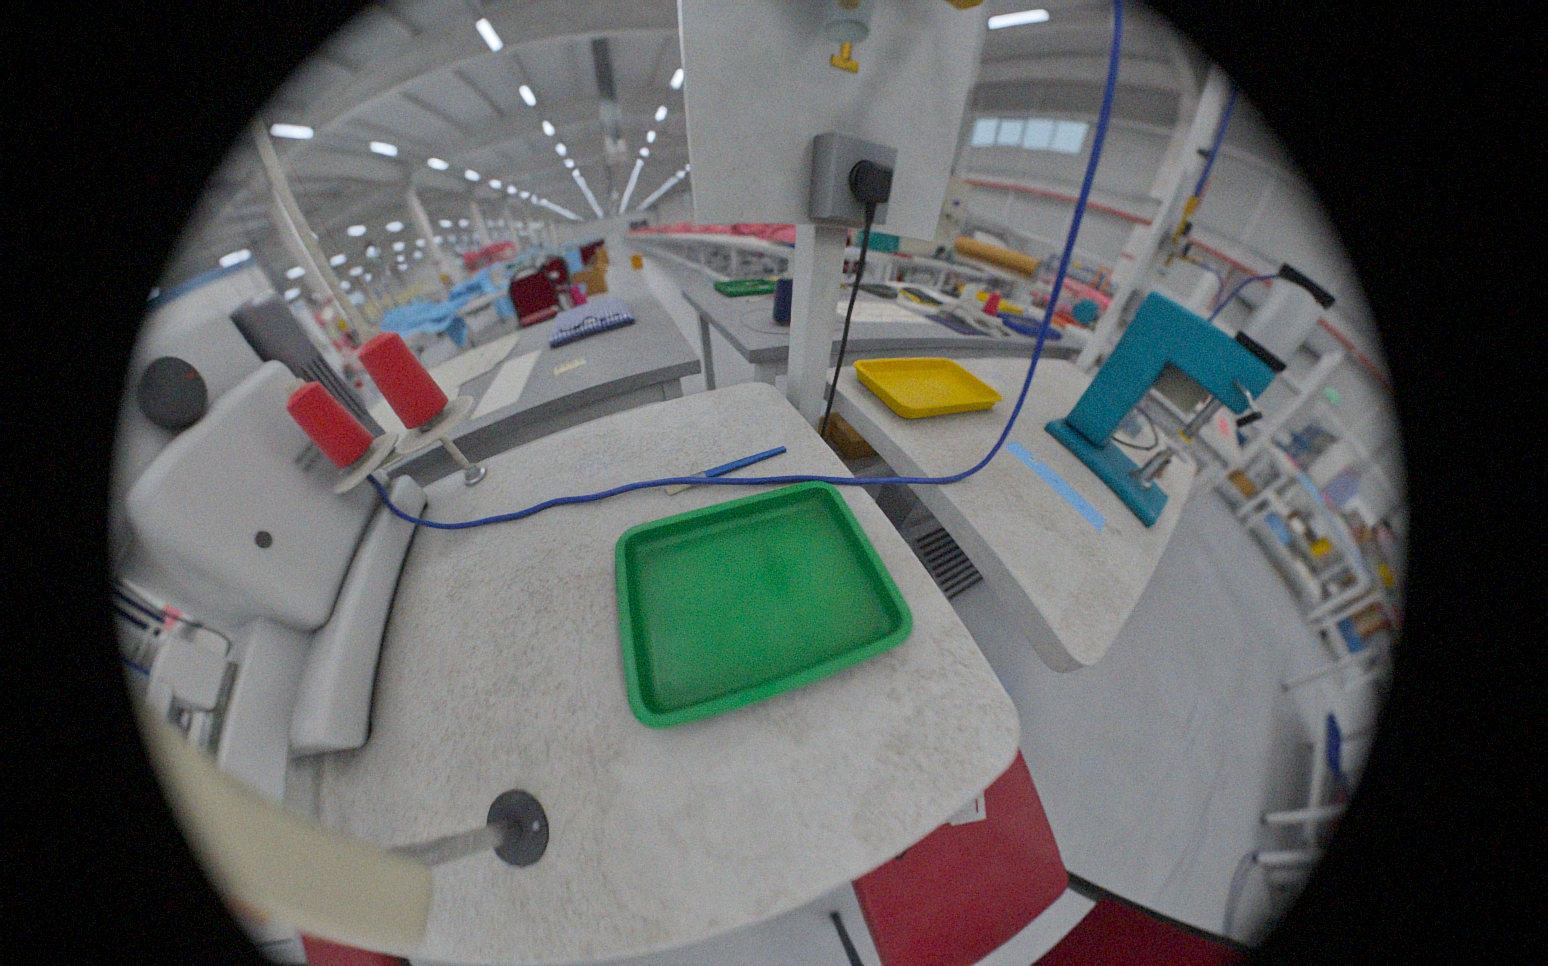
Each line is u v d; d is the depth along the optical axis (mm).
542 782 161
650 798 164
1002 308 1051
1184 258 303
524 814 143
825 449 373
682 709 182
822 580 260
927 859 286
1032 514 314
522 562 273
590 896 118
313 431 134
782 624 237
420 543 286
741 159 179
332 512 178
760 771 177
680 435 391
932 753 178
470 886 103
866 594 251
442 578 258
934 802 157
